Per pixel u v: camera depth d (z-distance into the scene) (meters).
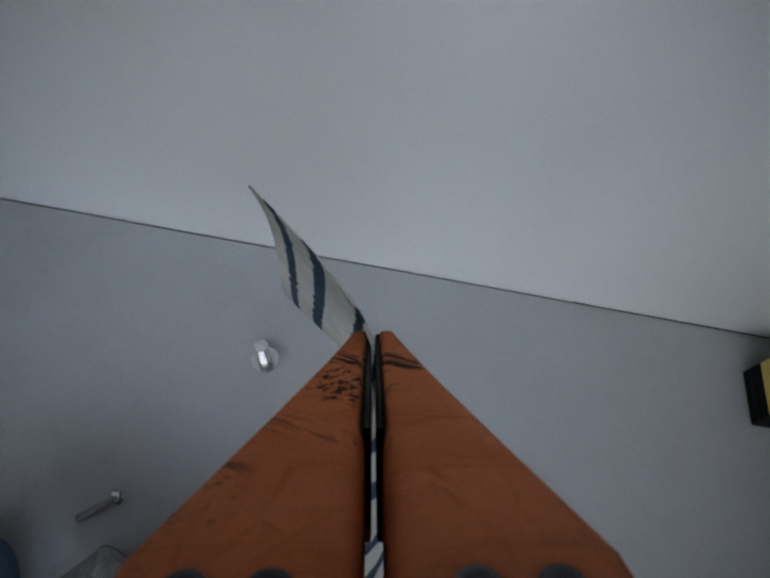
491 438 0.086
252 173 0.604
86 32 0.477
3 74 0.536
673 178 0.512
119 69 0.507
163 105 0.537
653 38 0.399
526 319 0.708
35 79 0.535
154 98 0.531
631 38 0.402
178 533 0.061
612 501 0.608
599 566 0.056
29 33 0.488
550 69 0.434
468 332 0.692
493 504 0.067
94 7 0.454
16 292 0.671
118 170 0.639
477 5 0.399
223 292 0.692
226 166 0.601
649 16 0.386
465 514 0.065
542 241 0.624
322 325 0.284
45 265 0.691
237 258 0.717
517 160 0.524
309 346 0.667
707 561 0.586
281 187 0.617
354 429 0.090
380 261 0.716
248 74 0.487
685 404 0.669
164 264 0.705
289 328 0.676
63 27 0.476
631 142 0.483
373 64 0.457
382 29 0.428
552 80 0.443
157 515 0.566
